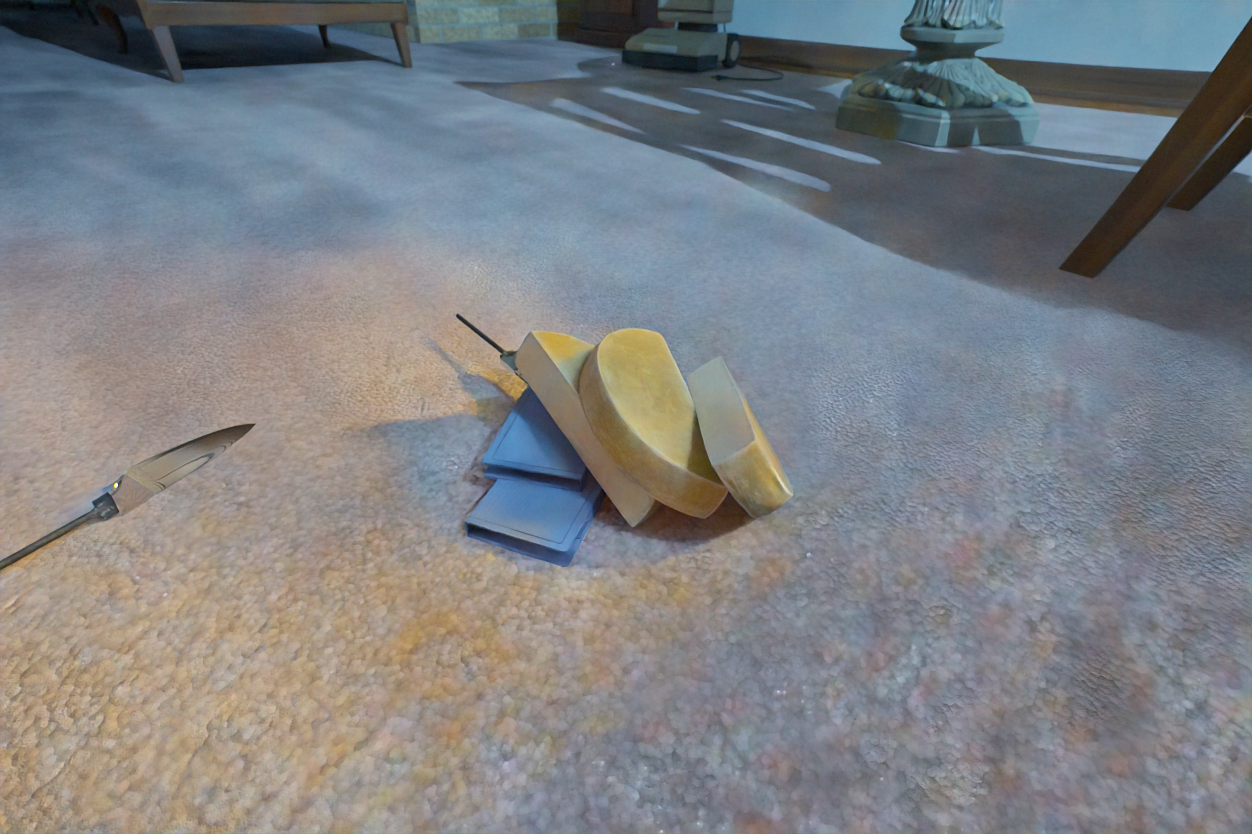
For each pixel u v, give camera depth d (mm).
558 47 2810
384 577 342
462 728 275
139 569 343
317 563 349
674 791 255
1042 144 1304
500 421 463
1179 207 933
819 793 256
